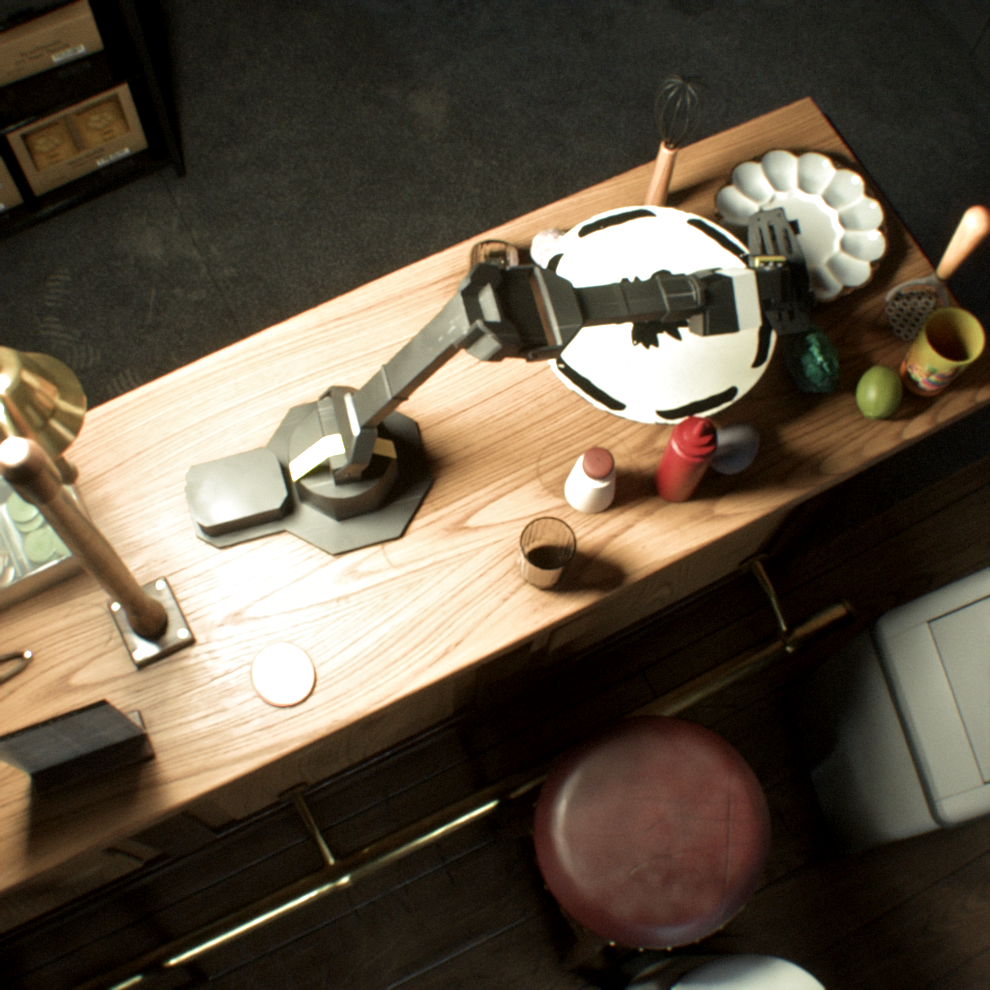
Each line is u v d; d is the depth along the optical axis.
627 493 1.763
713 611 2.818
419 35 3.276
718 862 1.911
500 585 1.718
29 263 3.041
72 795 1.613
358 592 1.709
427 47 3.264
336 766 2.428
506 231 1.884
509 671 2.370
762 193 1.908
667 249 1.752
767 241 1.626
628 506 1.757
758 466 1.780
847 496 2.911
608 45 3.283
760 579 2.568
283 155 3.150
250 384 1.798
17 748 1.477
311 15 3.289
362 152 3.158
